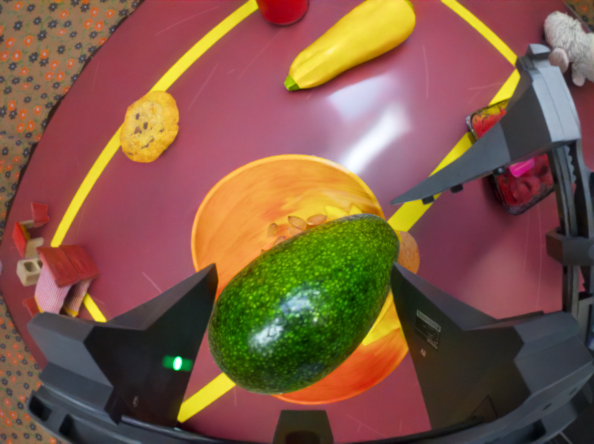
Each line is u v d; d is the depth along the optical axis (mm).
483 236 278
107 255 340
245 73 311
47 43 249
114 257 338
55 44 266
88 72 348
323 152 301
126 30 338
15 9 146
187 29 321
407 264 203
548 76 60
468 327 68
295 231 281
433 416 76
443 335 77
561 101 59
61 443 292
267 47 307
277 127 307
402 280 108
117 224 336
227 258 281
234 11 312
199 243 257
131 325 71
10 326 388
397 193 291
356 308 111
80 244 348
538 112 63
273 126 307
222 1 315
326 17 297
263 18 307
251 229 289
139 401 62
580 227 73
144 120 317
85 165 345
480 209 278
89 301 348
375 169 294
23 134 320
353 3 292
